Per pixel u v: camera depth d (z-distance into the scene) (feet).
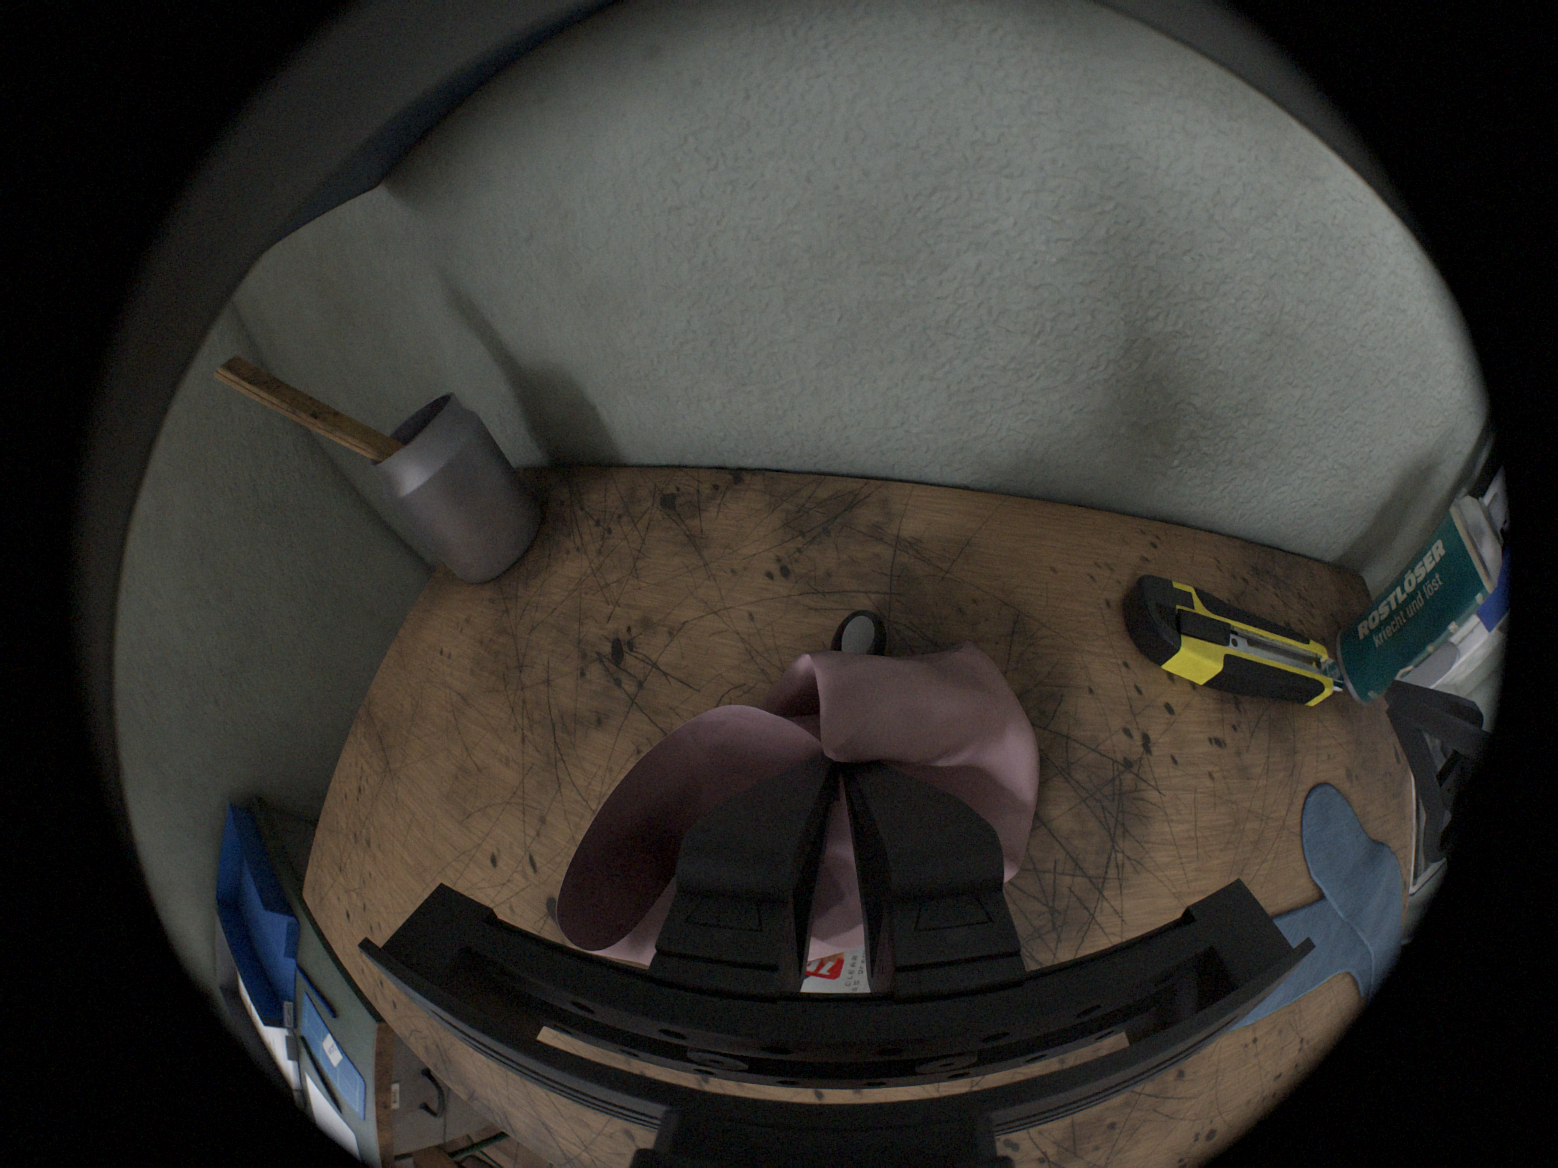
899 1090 0.250
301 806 1.264
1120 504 0.736
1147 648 0.531
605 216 0.530
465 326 0.762
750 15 0.223
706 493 0.927
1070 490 0.761
